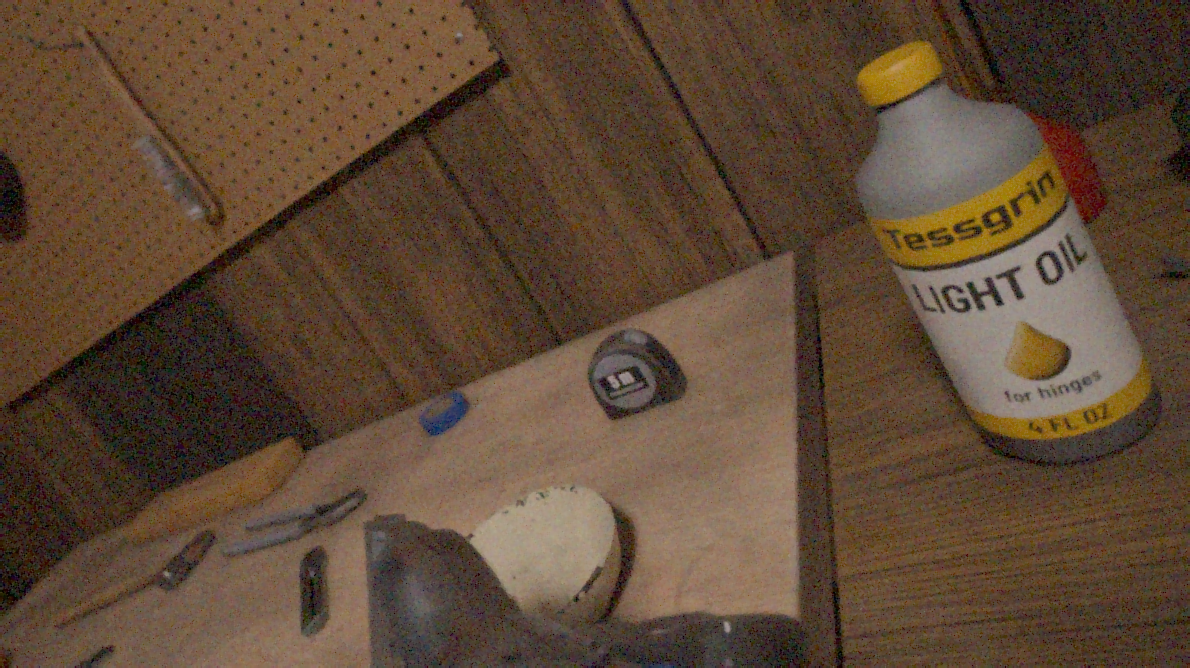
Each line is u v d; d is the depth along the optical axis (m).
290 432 1.157
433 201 0.871
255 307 1.058
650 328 0.786
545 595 0.500
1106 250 0.472
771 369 0.581
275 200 0.926
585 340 0.866
